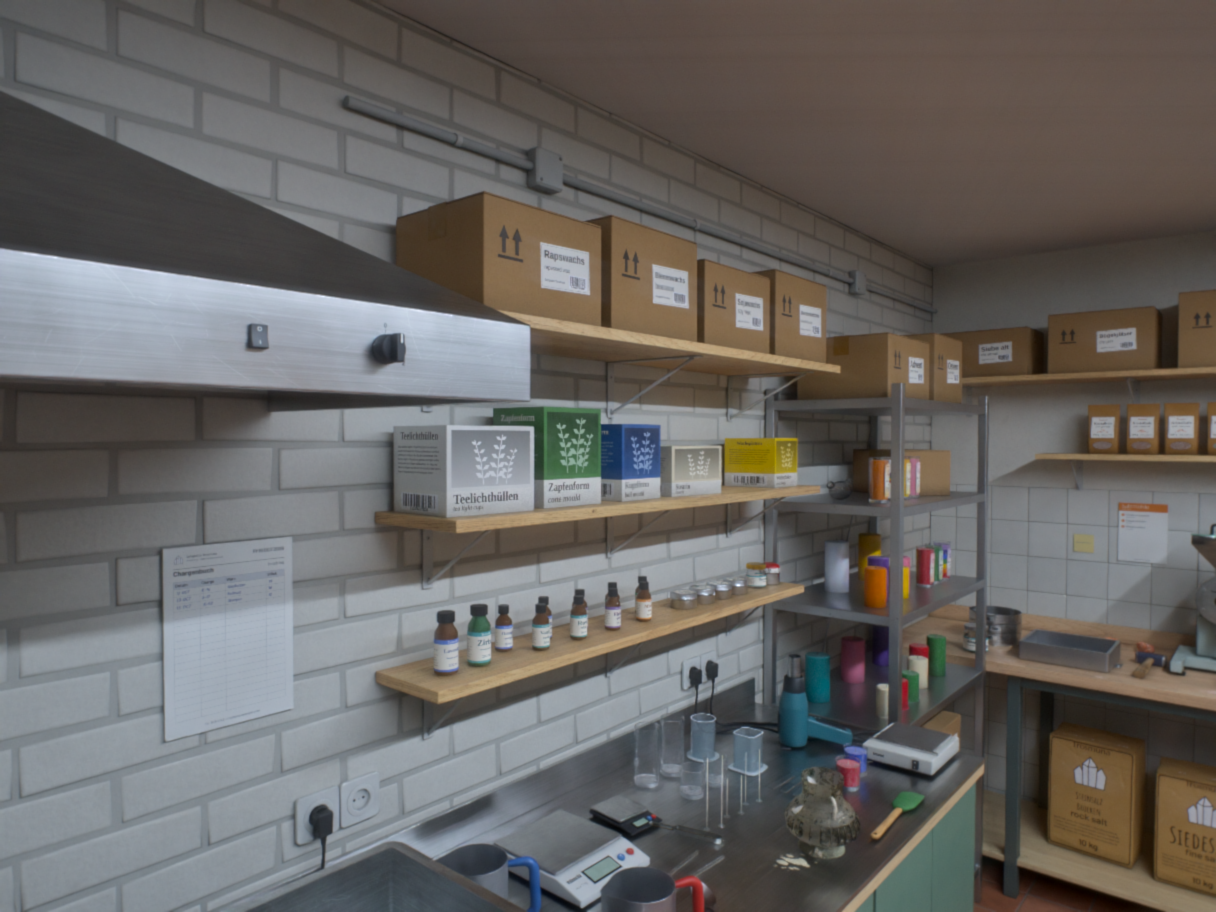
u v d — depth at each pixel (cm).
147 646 120.9
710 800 185.8
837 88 185.6
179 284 64.6
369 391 78.1
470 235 135.9
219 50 127.7
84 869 114.6
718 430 240.2
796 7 150.6
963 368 343.7
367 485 149.7
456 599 166.0
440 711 162.8
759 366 211.4
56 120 81.3
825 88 185.6
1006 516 358.6
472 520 137.2
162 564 121.8
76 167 73.4
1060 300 343.4
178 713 123.7
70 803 113.4
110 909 117.3
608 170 200.0
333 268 81.1
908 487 261.0
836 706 257.4
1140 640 324.4
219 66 127.8
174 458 123.6
